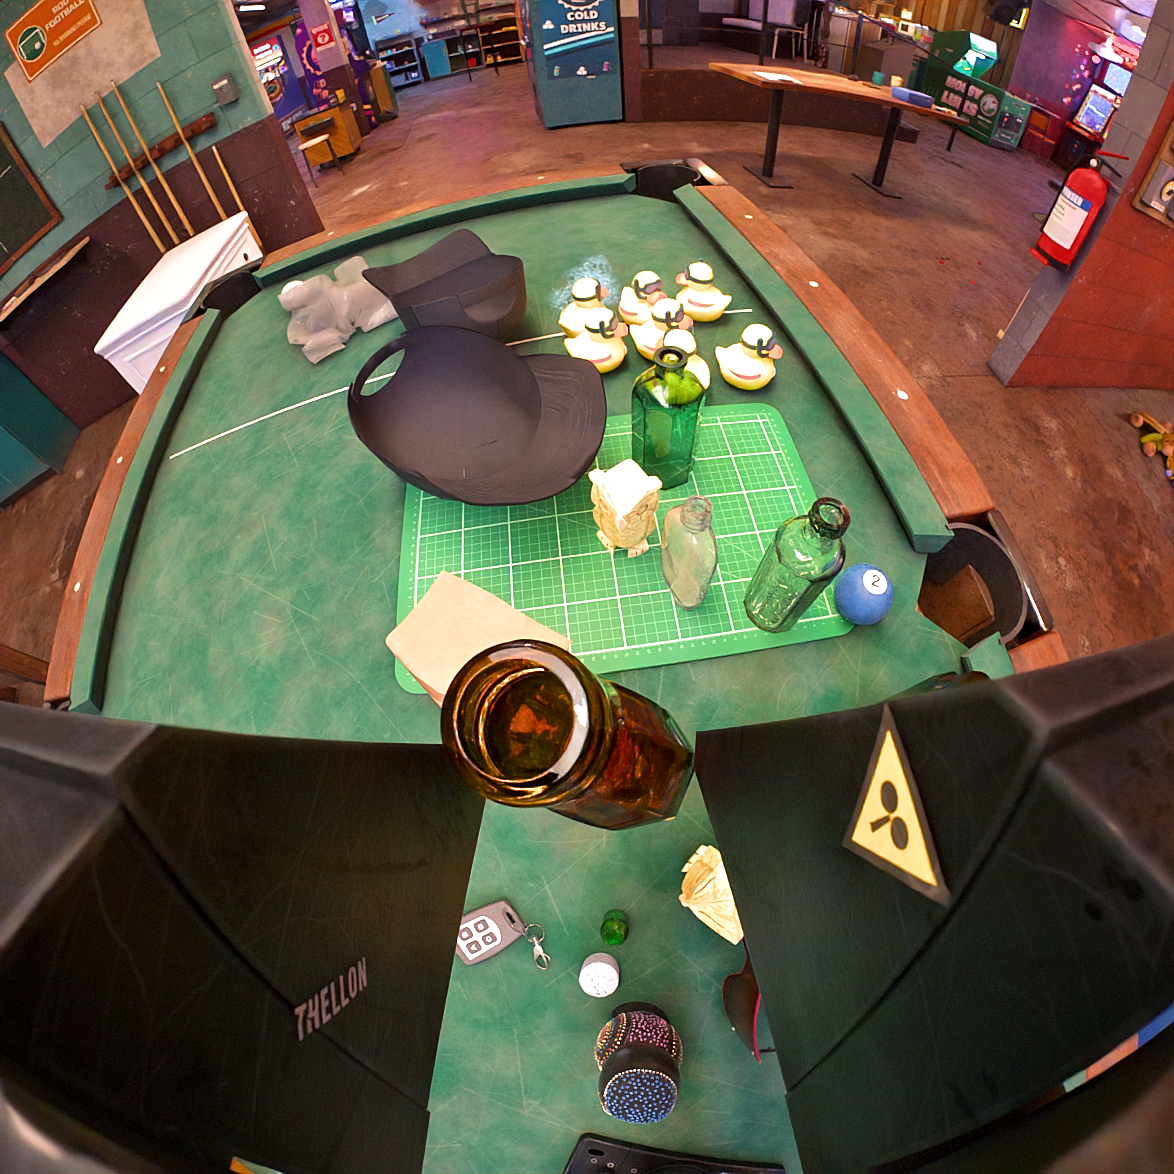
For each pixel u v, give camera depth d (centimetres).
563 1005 31.1
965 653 39.7
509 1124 25.9
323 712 43.3
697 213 72.6
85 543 52.3
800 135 308.7
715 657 42.9
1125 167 58.3
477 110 408.4
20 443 158.9
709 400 56.1
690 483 50.6
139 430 62.0
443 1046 29.5
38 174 79.5
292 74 532.5
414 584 48.0
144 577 52.9
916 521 42.8
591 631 44.5
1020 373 147.9
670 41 386.4
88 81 61.4
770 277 61.7
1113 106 235.4
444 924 6.4
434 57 583.7
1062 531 125.5
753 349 50.6
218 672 45.9
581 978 30.1
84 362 173.0
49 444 181.8
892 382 51.0
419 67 601.5
